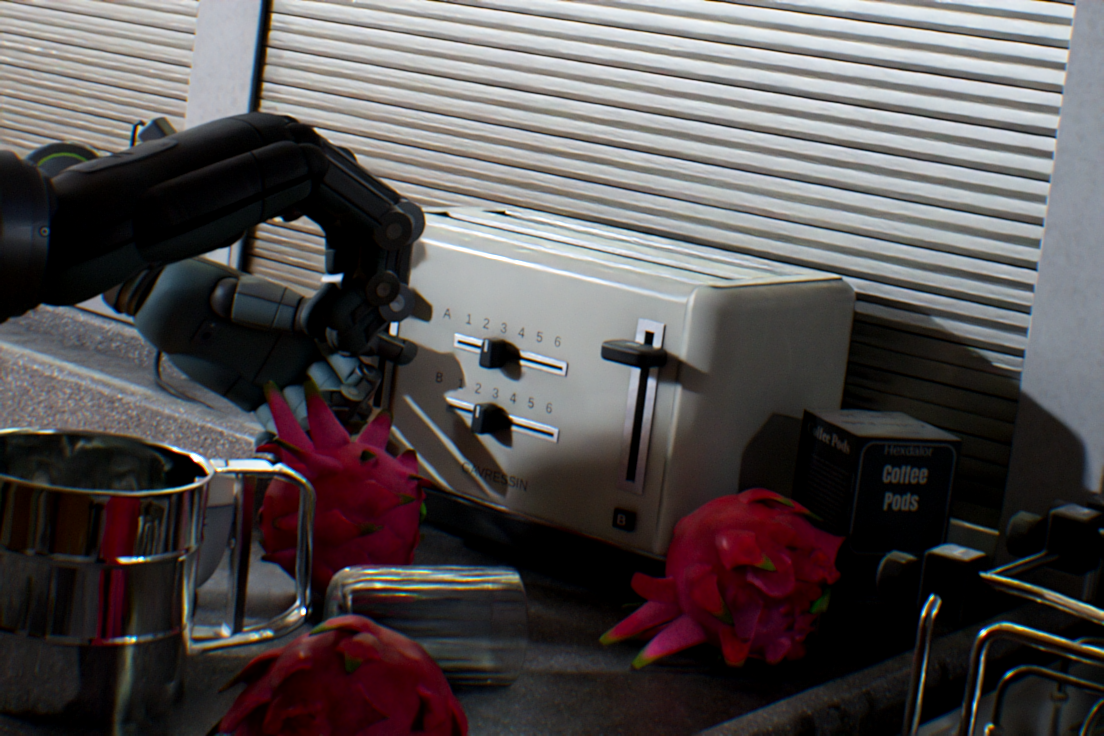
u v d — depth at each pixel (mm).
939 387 1481
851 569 1316
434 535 1480
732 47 1587
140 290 1425
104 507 1029
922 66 1497
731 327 1342
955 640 1280
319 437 1305
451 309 1449
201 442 1615
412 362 1467
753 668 1274
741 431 1363
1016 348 1449
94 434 1147
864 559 1319
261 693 896
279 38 1847
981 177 1469
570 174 1667
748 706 1202
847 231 1527
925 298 1490
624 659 1260
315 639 916
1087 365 1409
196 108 1889
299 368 1457
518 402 1414
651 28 1628
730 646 1230
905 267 1500
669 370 1348
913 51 1502
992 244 1462
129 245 790
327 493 1277
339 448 1305
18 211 772
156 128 1408
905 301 1498
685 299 1344
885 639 1330
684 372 1342
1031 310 1434
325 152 851
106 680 1039
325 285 907
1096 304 1407
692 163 1603
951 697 1250
